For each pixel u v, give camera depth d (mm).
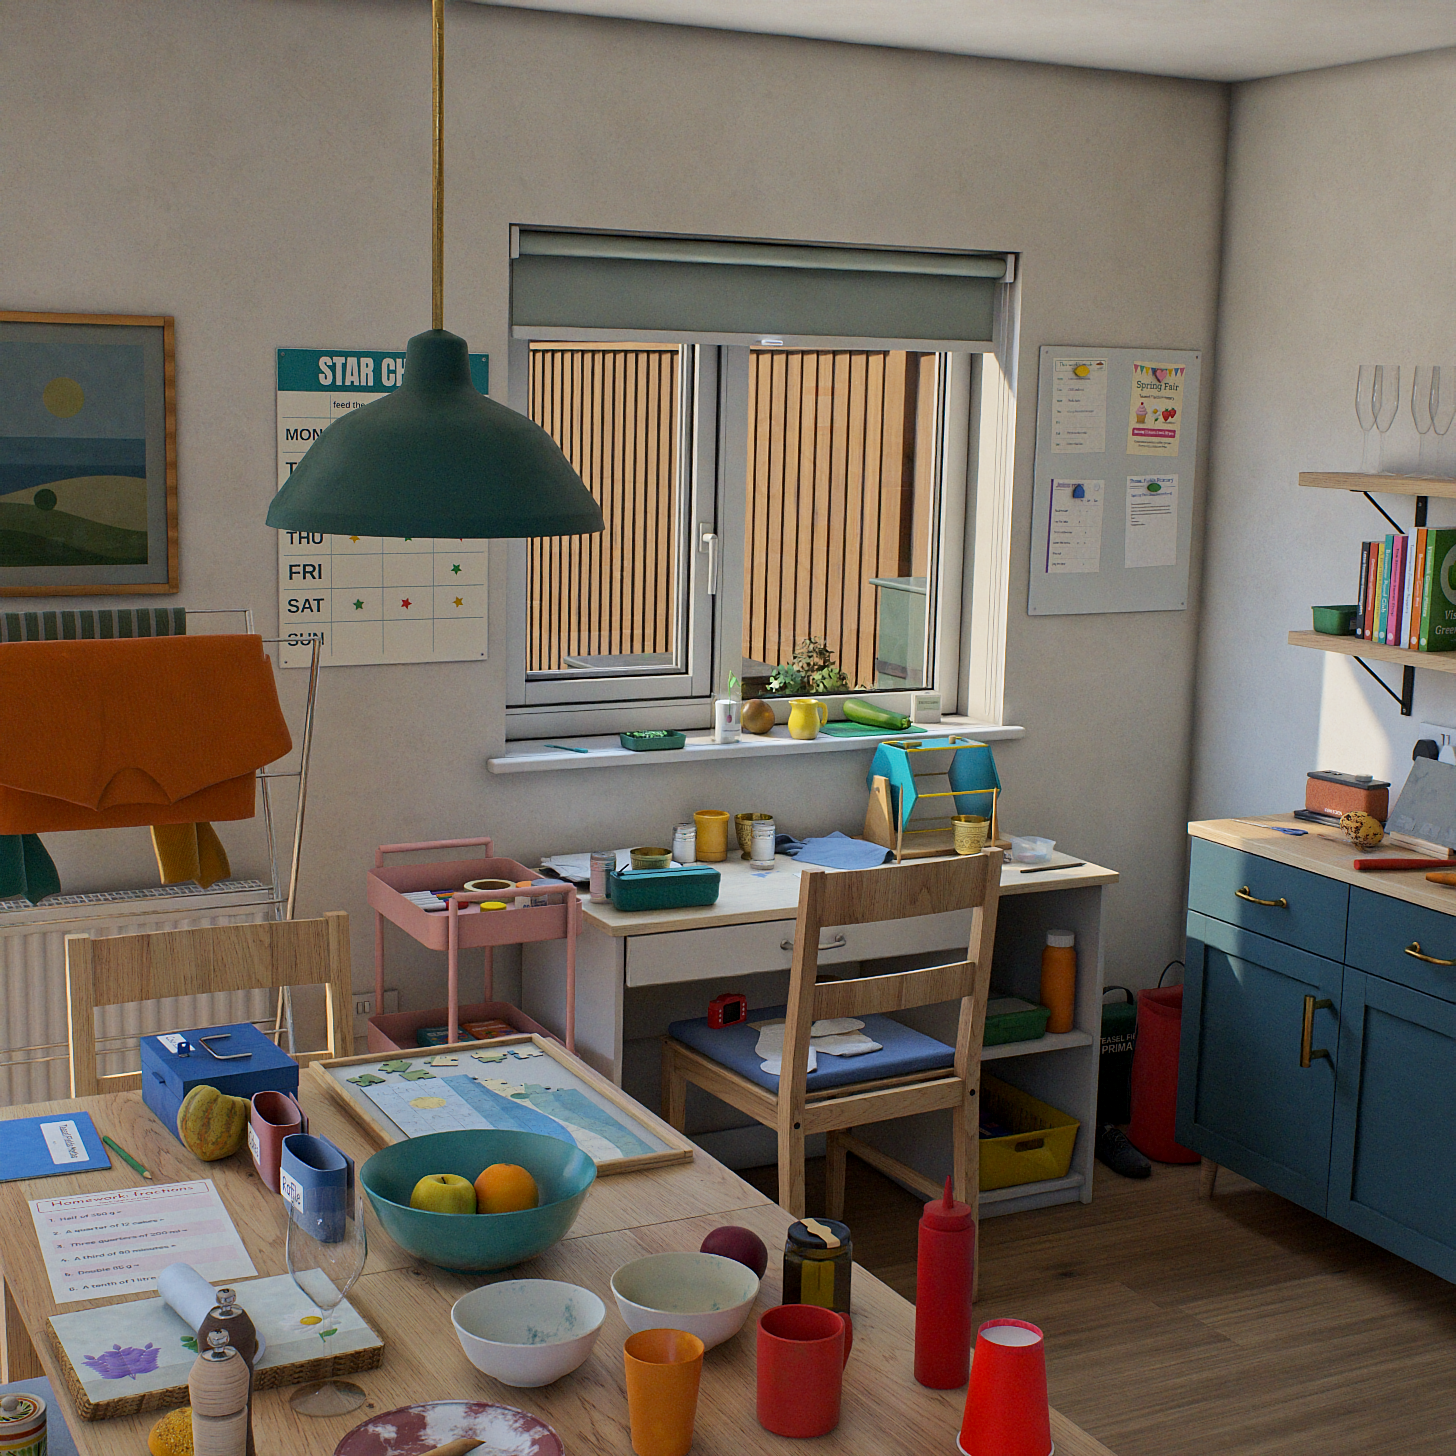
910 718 4899
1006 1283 4147
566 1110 2829
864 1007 3823
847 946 4158
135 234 3831
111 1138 2713
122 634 3689
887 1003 3846
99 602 3902
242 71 3872
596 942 4025
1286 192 4734
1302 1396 3712
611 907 4053
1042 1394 1956
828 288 4549
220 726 3358
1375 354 4520
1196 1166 4792
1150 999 4906
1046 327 4747
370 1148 2700
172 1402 2018
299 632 4075
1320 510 4691
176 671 3314
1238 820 4497
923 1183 4143
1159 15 3999
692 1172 2645
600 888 4073
